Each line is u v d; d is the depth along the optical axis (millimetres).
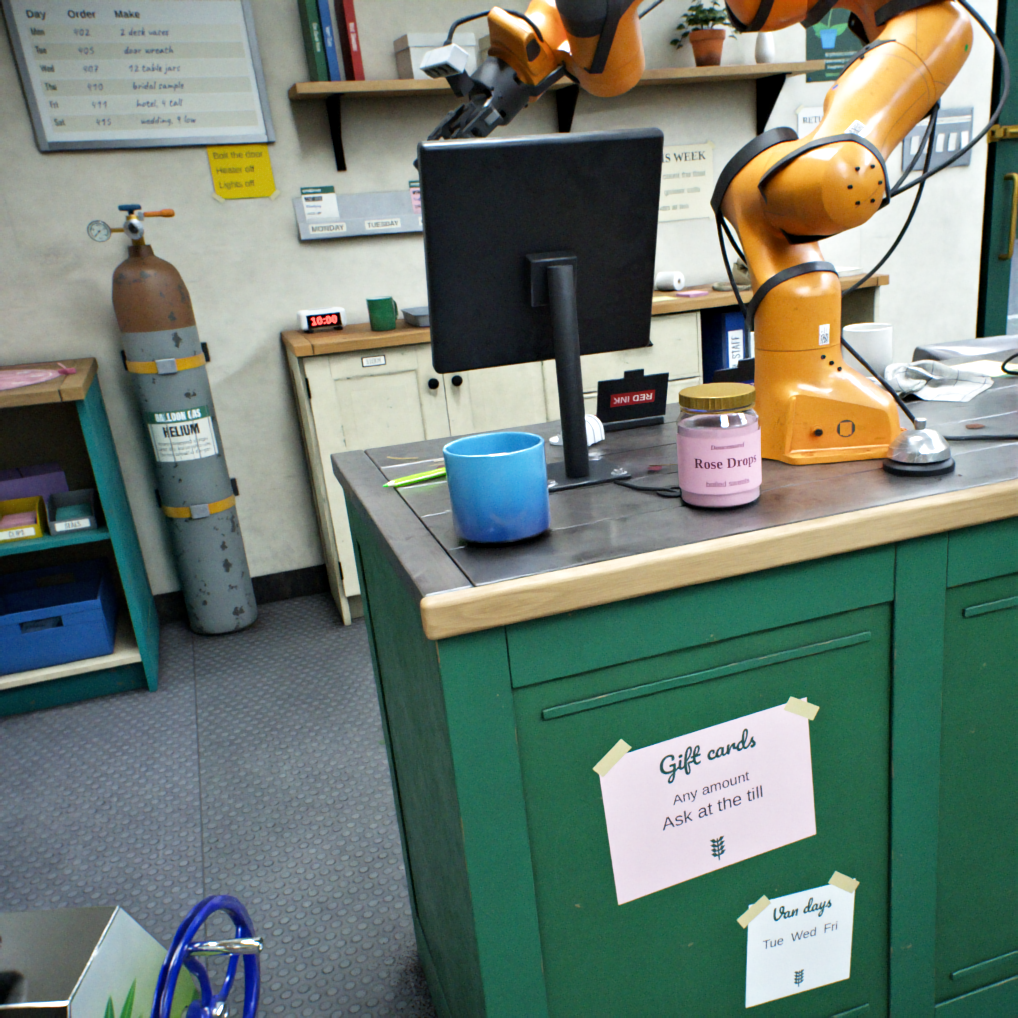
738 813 1233
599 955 1223
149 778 2553
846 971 1374
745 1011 1334
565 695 1103
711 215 3766
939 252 4158
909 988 1420
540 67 1416
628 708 1137
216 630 3343
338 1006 1790
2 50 2916
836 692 1235
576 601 1048
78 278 3131
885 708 1270
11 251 3055
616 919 1217
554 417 3384
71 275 3123
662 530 1145
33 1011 1286
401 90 3091
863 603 1202
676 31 3538
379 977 1846
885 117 1284
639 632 1106
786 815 1260
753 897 1283
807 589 1168
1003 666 1318
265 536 3542
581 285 1351
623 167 1283
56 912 1402
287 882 2121
